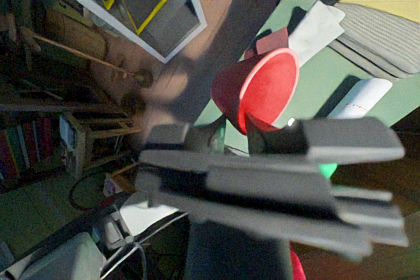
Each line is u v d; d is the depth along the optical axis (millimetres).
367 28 160
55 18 690
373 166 253
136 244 149
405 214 170
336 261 197
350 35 172
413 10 133
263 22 598
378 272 152
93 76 1208
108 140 1382
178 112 926
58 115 1252
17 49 463
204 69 774
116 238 152
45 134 737
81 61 1112
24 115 1008
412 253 139
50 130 751
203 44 737
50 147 817
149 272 711
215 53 725
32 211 714
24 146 632
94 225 144
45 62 856
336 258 200
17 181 684
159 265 937
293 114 261
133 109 1003
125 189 729
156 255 898
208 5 668
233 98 99
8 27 314
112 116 1242
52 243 106
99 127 1069
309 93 240
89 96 1321
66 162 737
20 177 788
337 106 213
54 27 704
